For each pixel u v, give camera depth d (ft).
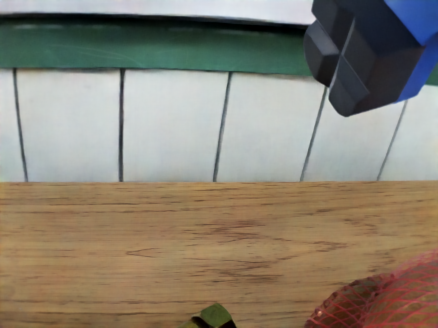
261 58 1.375
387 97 0.252
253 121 1.543
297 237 1.253
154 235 1.198
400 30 0.226
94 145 1.503
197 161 1.602
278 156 1.643
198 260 1.149
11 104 1.369
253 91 1.478
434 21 0.213
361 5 0.233
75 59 1.286
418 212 1.396
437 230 1.336
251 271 1.140
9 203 1.219
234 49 1.345
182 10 1.128
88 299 1.012
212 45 1.328
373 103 0.252
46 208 1.224
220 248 1.190
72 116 1.429
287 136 1.599
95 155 1.526
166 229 1.221
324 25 0.251
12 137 1.436
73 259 1.099
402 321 0.570
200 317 0.855
